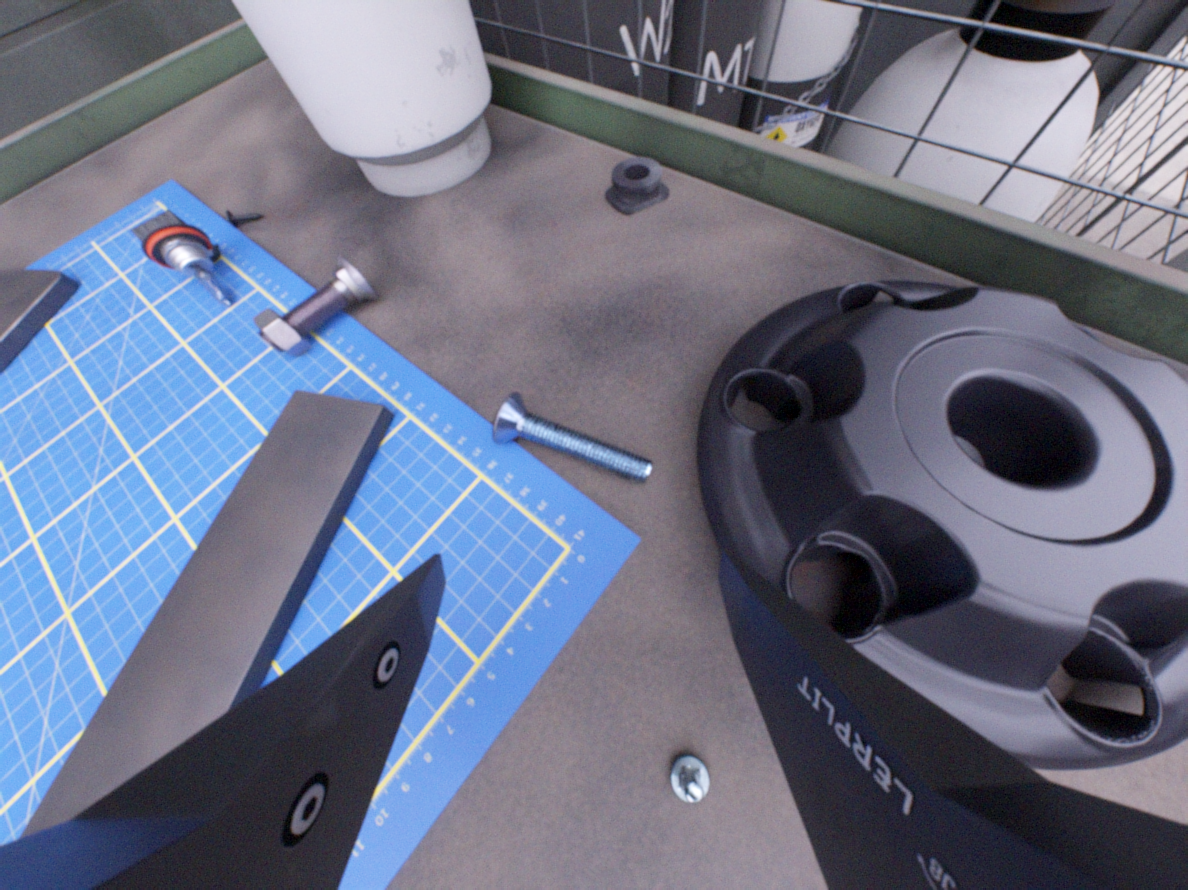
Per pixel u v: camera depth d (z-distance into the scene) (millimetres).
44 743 139
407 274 232
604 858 116
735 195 237
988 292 135
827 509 119
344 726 64
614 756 126
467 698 134
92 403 207
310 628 148
